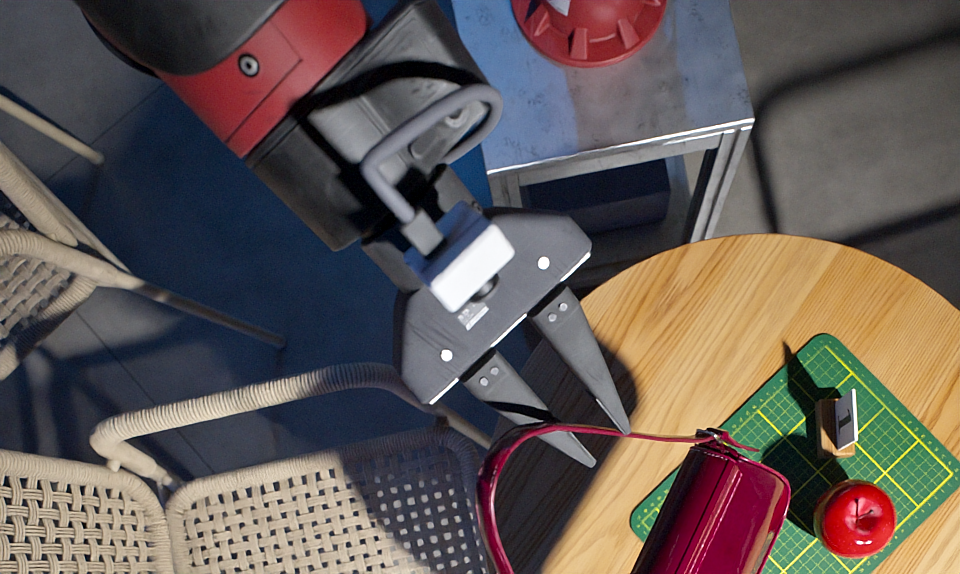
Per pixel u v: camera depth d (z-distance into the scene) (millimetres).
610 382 445
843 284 836
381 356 1587
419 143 335
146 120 1605
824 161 1600
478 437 1339
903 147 1601
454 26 1611
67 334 1590
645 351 834
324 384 913
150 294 1191
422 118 300
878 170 1599
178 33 291
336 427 1582
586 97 1041
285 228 1597
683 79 1042
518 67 1043
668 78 1042
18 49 1611
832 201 1597
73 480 944
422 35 323
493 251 317
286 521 1137
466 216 324
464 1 1046
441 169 366
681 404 832
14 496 870
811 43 1609
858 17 1610
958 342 834
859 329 834
